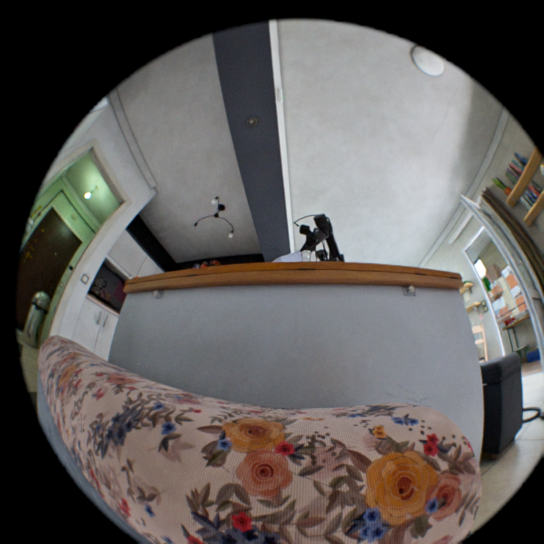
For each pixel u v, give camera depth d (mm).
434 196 1527
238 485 61
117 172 684
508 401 212
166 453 67
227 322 450
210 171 1425
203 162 1291
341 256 950
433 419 101
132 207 1123
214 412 137
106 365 171
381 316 442
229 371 388
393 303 459
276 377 381
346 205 1969
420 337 406
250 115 661
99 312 921
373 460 78
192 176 1423
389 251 2707
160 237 2242
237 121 690
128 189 956
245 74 324
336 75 475
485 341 1306
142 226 1825
